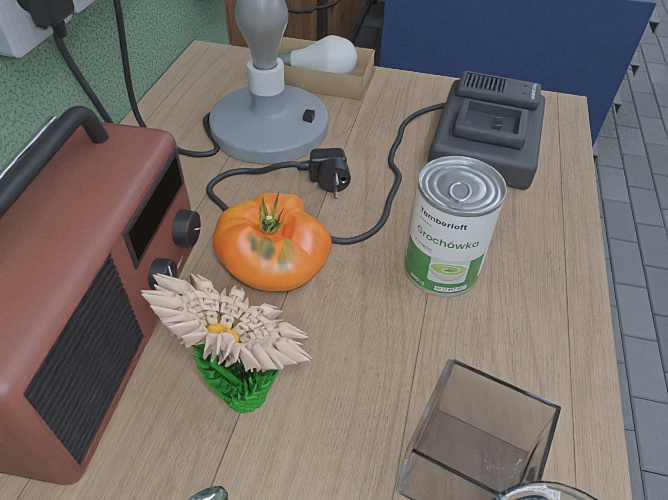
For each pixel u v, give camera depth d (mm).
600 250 575
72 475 387
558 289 538
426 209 469
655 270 1763
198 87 773
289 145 652
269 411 446
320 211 606
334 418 443
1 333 326
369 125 719
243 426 437
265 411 446
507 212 611
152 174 440
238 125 670
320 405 450
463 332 501
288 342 375
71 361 363
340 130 710
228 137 659
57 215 394
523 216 607
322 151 623
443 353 486
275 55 630
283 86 660
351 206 613
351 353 484
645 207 1966
